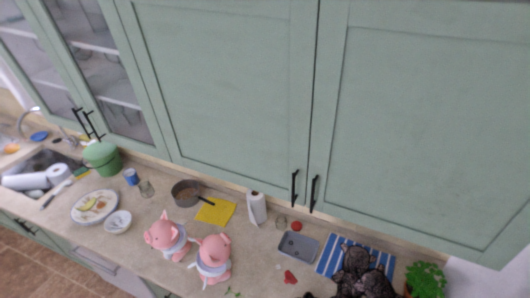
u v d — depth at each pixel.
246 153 1.018
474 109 0.614
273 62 0.746
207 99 0.931
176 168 1.932
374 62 0.640
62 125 1.471
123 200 1.837
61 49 1.076
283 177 1.015
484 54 0.547
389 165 0.795
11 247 2.639
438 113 0.650
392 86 0.656
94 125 1.334
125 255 1.551
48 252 2.584
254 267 1.478
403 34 0.582
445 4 0.518
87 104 1.244
